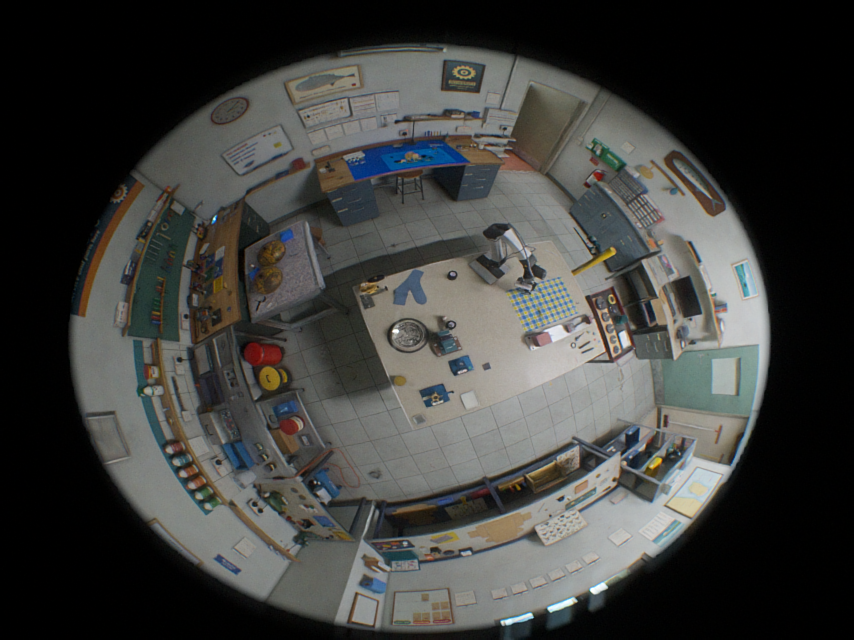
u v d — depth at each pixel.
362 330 2.082
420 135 1.426
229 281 1.312
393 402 2.011
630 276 2.090
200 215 1.265
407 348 1.219
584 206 1.891
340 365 2.044
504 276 1.320
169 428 0.664
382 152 1.474
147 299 0.709
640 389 2.020
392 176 2.121
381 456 1.946
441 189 2.288
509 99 0.727
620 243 1.710
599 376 2.044
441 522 1.717
